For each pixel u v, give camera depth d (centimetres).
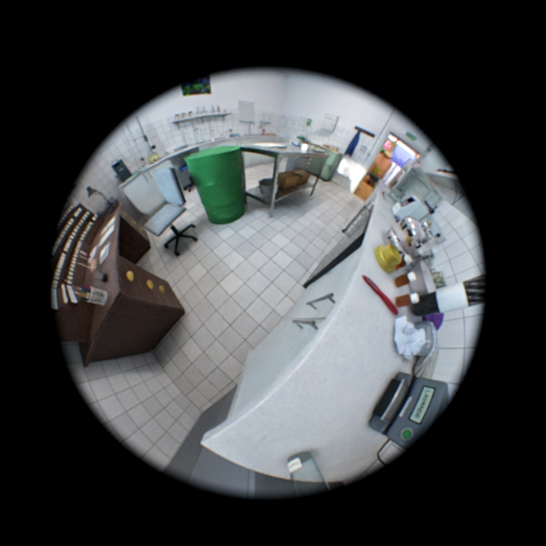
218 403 61.5
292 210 156.5
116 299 27.0
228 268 115.8
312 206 167.2
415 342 12.0
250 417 11.0
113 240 36.1
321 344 16.1
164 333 81.1
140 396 30.9
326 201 181.4
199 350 86.6
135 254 98.3
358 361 15.1
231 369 84.1
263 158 209.4
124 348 40.1
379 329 17.3
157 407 34.8
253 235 132.5
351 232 62.7
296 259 125.8
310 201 172.8
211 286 108.0
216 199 98.1
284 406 12.2
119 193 70.1
